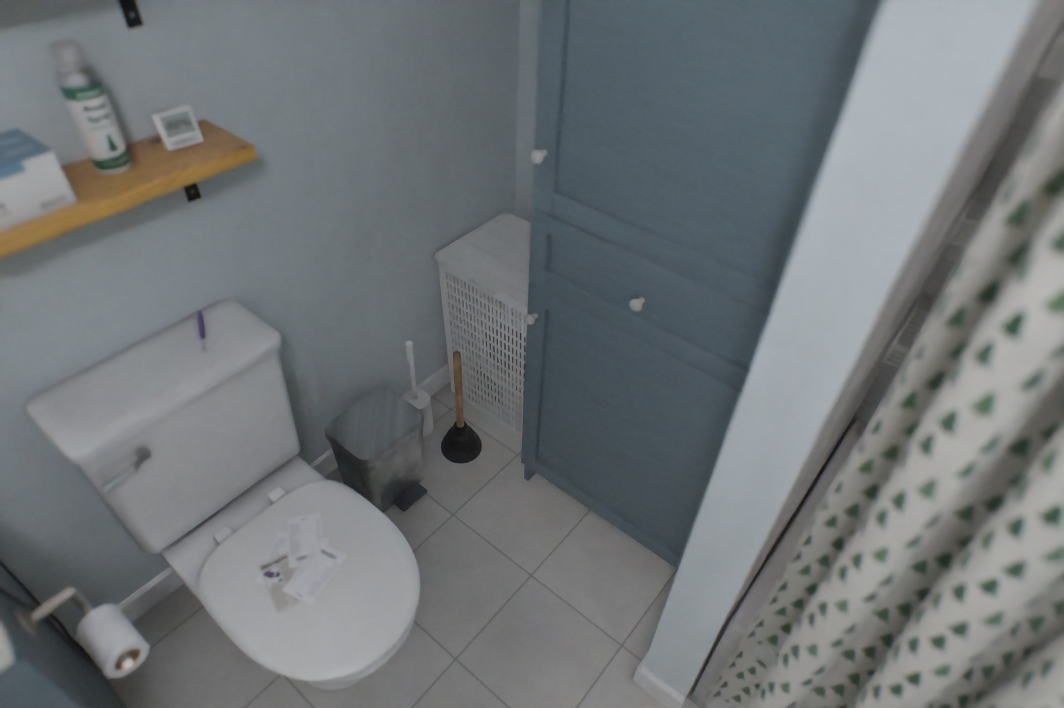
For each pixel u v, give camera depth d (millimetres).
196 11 1199
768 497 1046
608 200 1308
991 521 798
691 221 1209
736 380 1318
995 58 586
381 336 2023
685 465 1567
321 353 1853
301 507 1509
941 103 629
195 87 1259
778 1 931
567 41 1183
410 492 2018
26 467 1339
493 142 2019
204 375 1327
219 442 1440
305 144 1505
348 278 1802
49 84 1077
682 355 1377
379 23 1512
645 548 1947
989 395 700
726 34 1000
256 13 1285
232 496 1556
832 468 1679
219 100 1306
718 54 1023
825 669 1098
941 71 616
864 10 871
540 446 1939
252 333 1422
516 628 1761
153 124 1230
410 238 1924
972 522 935
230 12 1246
